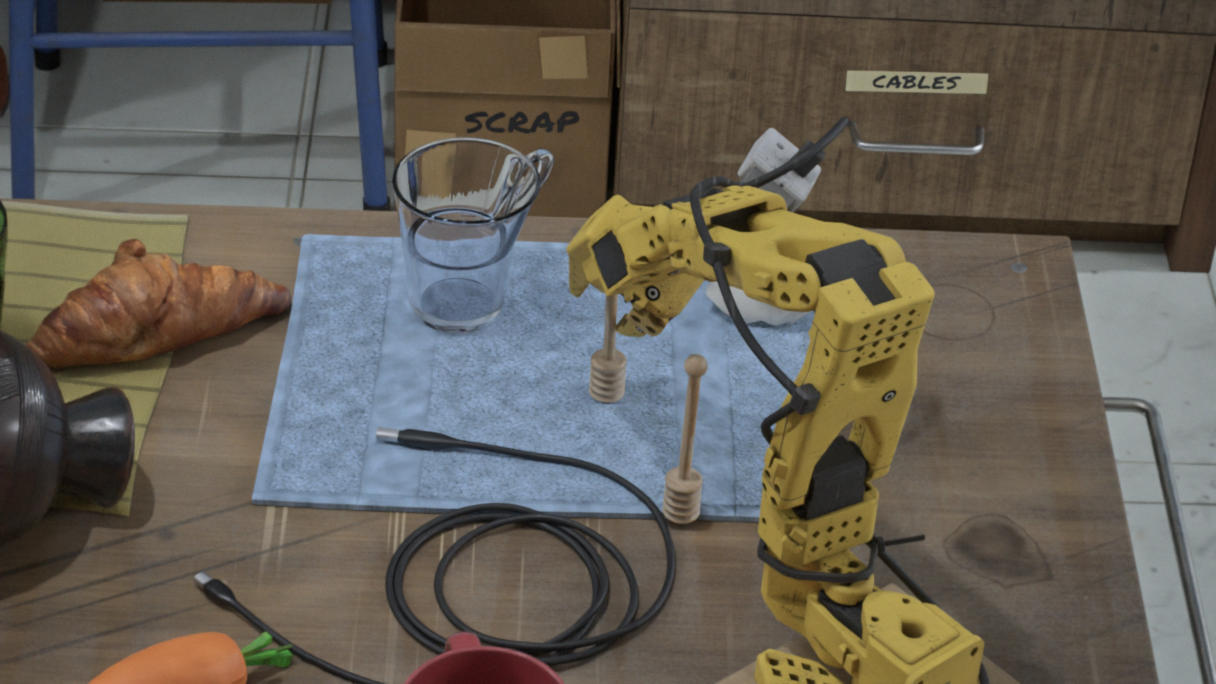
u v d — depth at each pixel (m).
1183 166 3.060
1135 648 1.502
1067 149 3.046
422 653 1.478
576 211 3.172
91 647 1.469
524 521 1.552
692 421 1.519
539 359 1.662
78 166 3.223
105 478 1.517
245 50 3.421
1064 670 1.487
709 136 3.038
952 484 1.599
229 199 3.186
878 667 1.385
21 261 1.718
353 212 1.773
